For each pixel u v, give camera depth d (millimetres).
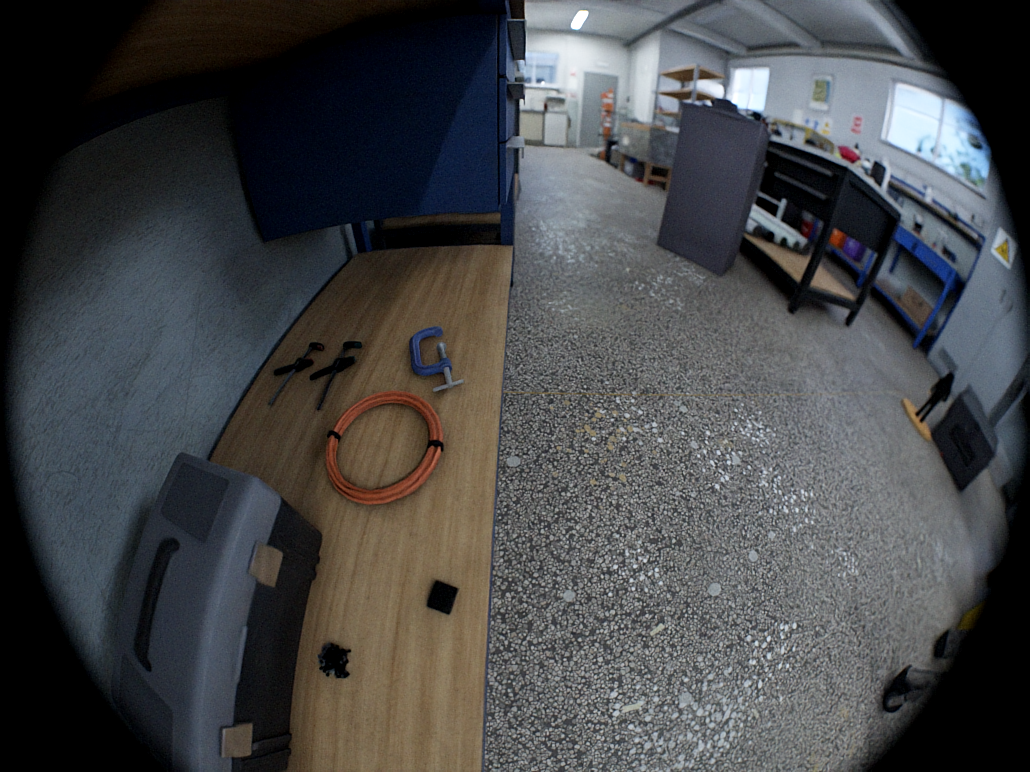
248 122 356
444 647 283
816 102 1898
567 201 2214
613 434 728
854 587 339
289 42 263
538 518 585
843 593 343
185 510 193
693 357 934
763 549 486
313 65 314
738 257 1687
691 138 1144
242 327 573
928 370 967
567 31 4567
